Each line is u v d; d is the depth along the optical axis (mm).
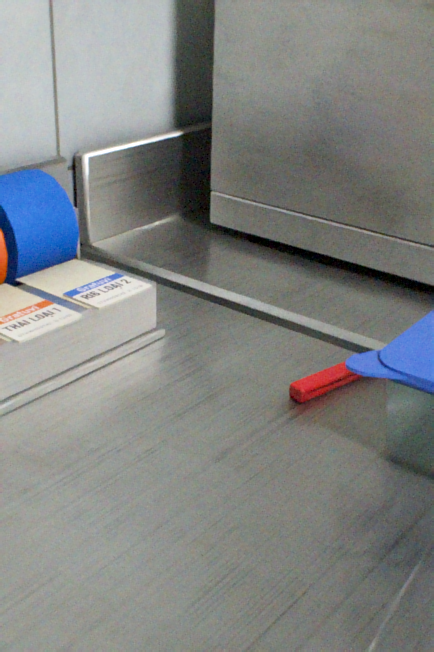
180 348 688
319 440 570
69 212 701
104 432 572
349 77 778
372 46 754
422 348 535
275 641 408
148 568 452
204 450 555
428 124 744
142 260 866
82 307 635
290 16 796
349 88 781
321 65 792
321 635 413
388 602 434
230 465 541
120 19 874
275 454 554
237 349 690
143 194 944
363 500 511
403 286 823
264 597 435
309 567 456
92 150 869
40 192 690
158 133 948
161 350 684
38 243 679
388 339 715
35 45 800
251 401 615
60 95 841
